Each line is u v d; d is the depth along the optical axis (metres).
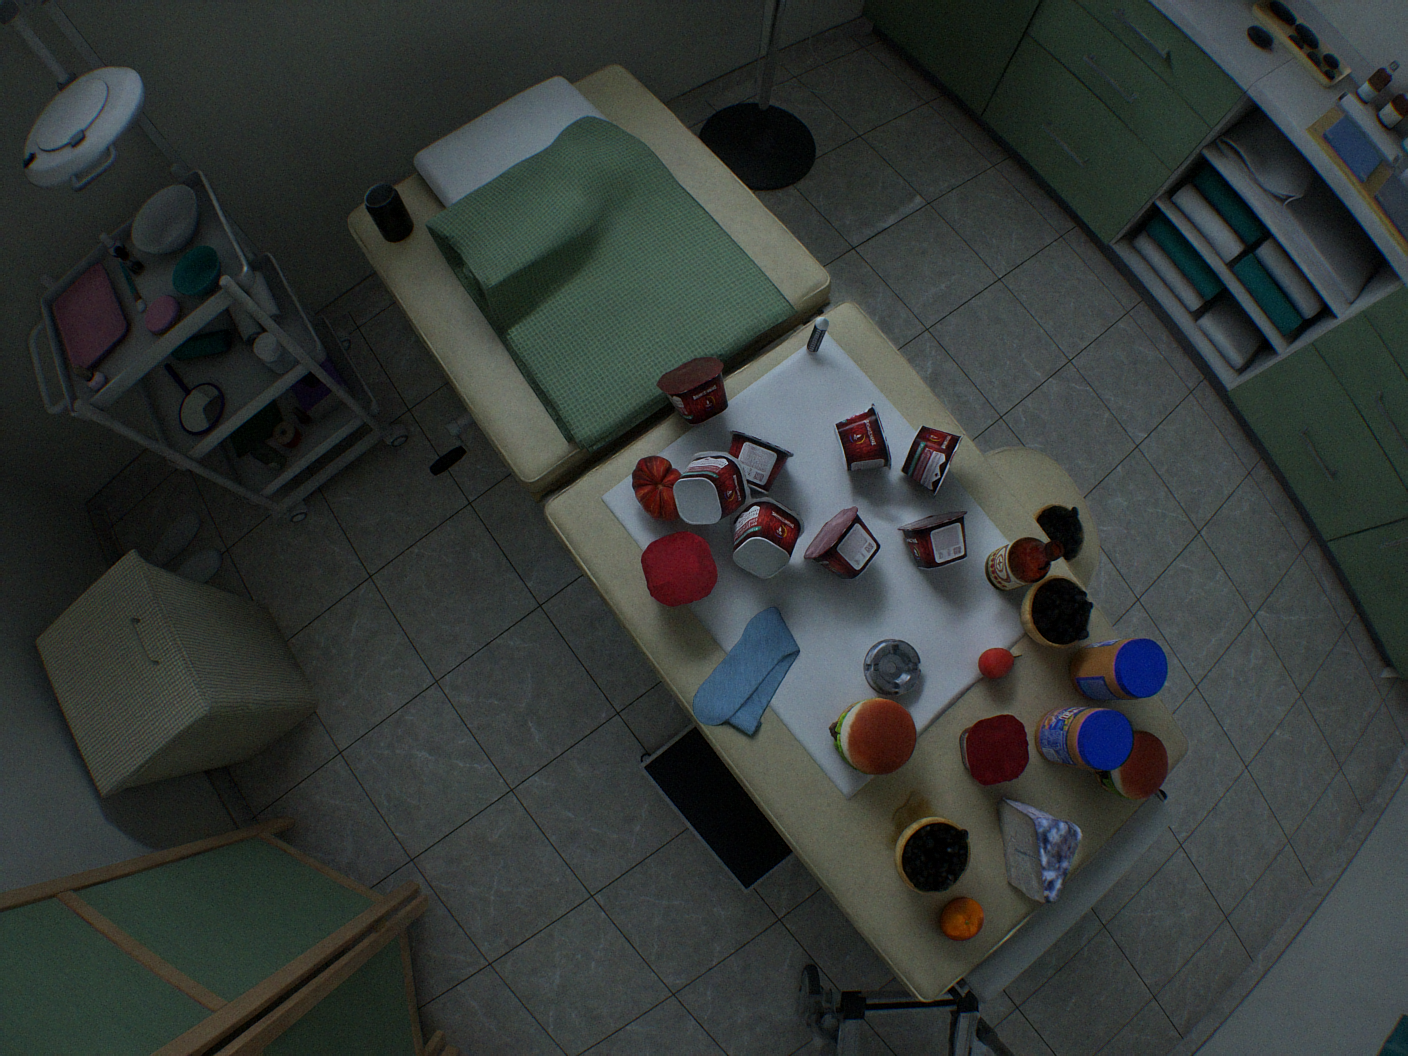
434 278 1.244
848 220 2.093
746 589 1.147
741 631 1.133
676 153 1.322
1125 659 0.984
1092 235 2.112
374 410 1.710
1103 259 2.121
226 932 1.013
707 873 1.691
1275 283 1.640
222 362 1.404
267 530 1.820
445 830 1.683
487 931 1.633
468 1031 1.569
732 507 1.084
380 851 1.660
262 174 1.362
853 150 2.156
